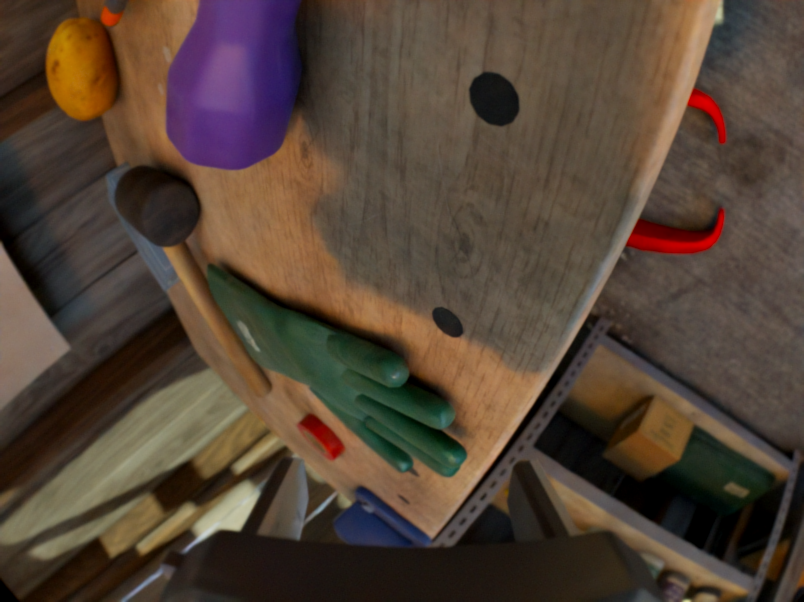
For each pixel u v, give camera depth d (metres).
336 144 0.210
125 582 1.017
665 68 0.100
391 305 0.257
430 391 0.286
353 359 0.284
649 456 1.126
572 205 0.146
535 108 0.135
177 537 1.178
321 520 1.310
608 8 0.100
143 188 0.349
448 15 0.134
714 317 1.030
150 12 0.263
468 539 1.295
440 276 0.214
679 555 0.803
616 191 0.132
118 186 0.384
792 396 0.924
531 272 0.175
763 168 0.753
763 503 1.153
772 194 0.764
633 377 1.211
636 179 0.125
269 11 0.137
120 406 0.923
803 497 0.823
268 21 0.141
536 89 0.131
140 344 0.867
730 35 0.654
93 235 0.684
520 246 0.172
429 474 0.382
